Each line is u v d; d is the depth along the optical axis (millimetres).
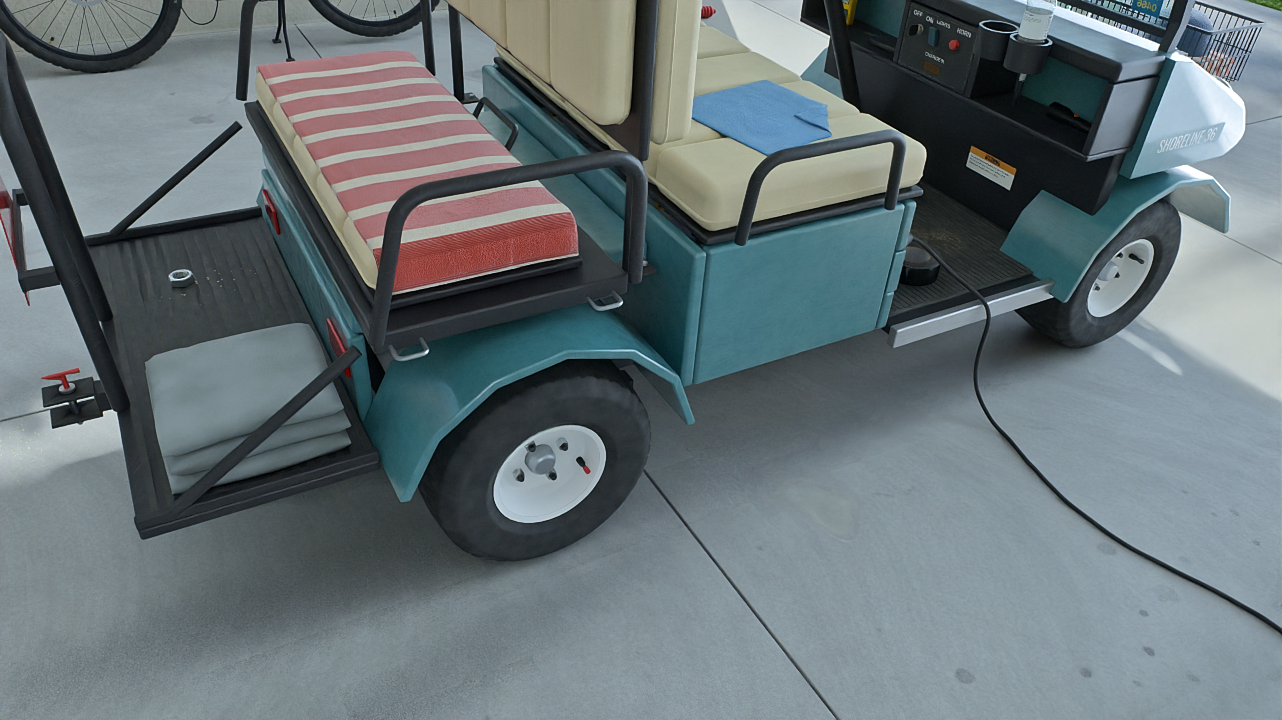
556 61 1594
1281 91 4496
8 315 2496
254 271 2132
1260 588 1968
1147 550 2037
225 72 3957
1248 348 2694
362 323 1539
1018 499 2143
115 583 1818
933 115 2662
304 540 1930
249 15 2120
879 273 2012
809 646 1789
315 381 1516
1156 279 2584
